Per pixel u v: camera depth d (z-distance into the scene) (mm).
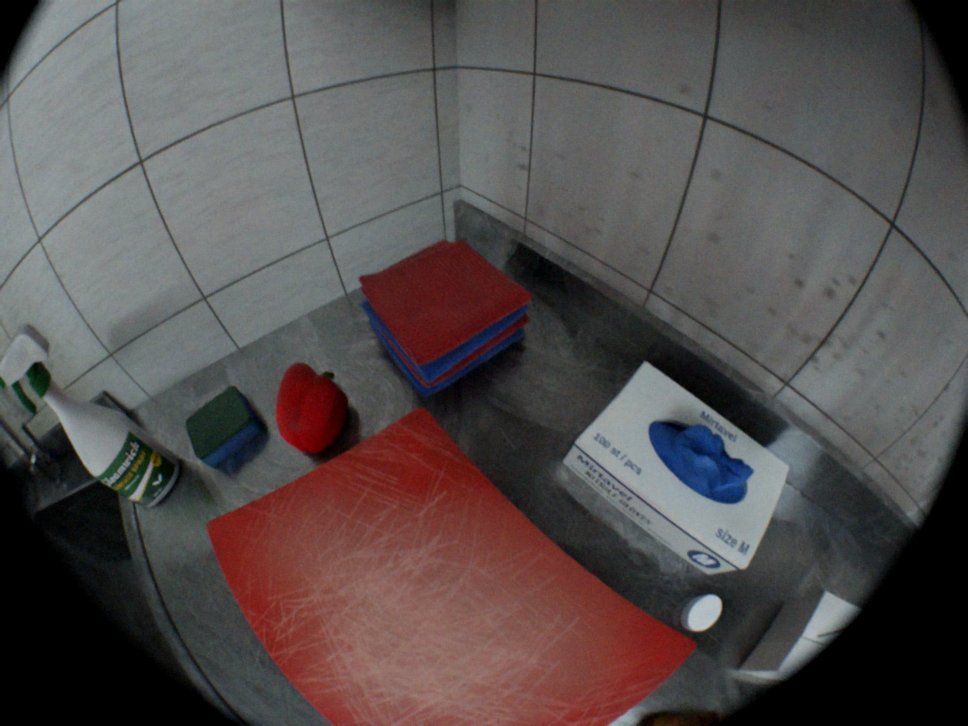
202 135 246
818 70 106
